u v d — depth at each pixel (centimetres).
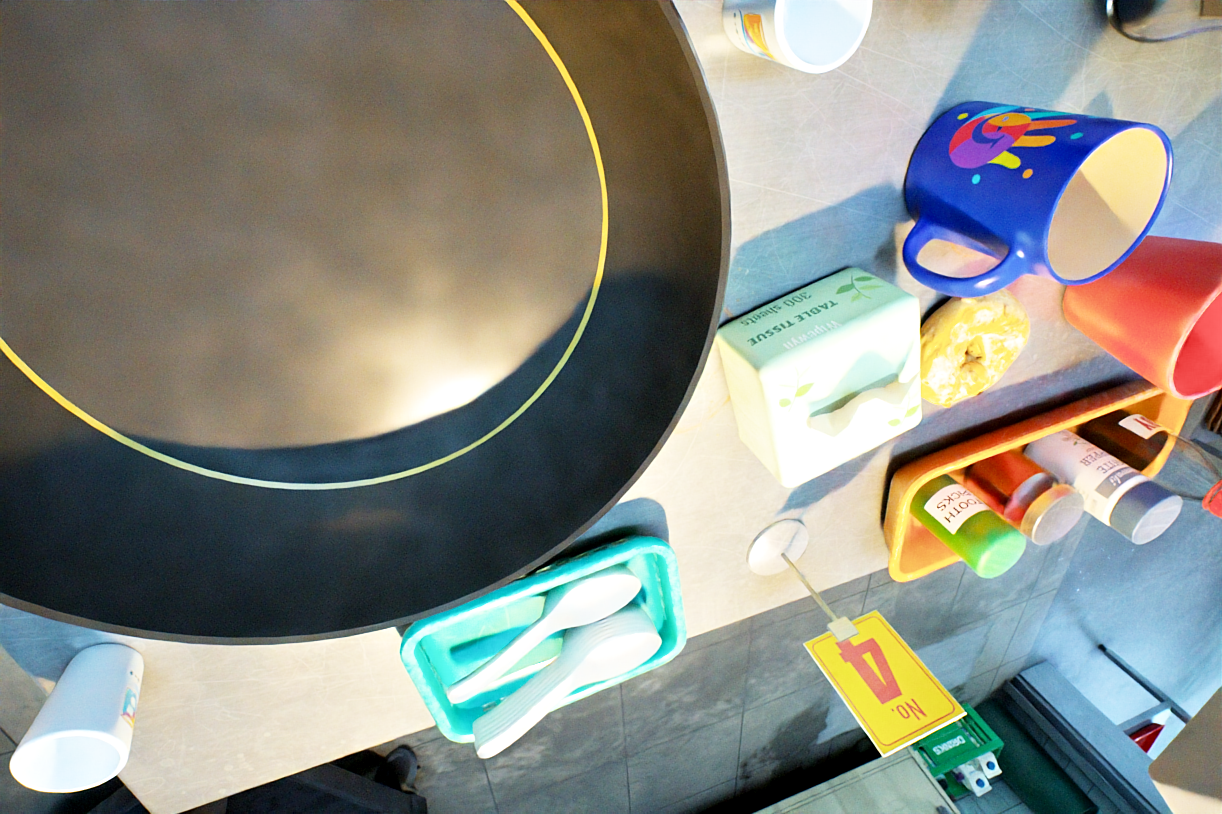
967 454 48.7
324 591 31.3
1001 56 37.0
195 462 31.9
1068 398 56.0
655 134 28.2
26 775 31.2
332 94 26.4
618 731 185.7
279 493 33.8
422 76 27.2
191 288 28.1
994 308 42.8
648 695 182.0
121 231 26.2
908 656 42.1
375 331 31.8
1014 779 248.4
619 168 31.1
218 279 28.3
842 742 240.9
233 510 32.3
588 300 35.0
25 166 24.1
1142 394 52.5
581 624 44.8
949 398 45.9
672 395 30.6
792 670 202.4
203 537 30.8
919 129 37.5
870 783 222.9
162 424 30.4
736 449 45.0
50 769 32.3
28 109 23.4
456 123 28.5
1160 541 252.5
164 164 25.6
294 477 34.1
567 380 36.1
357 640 41.7
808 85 33.8
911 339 36.5
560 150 30.6
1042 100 39.5
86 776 32.8
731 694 196.9
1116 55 39.7
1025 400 54.0
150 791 41.9
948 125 36.5
